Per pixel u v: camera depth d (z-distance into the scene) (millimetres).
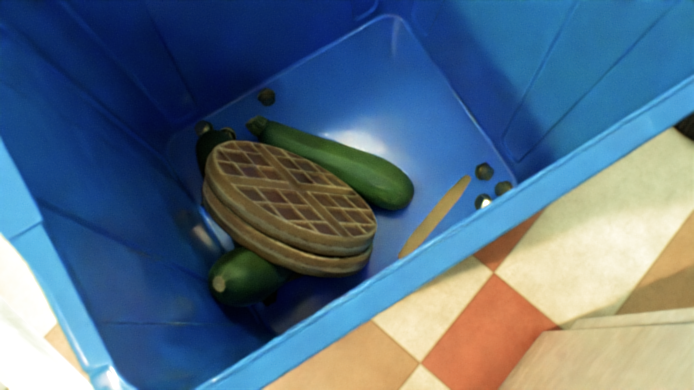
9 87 346
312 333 269
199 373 340
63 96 459
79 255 308
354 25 759
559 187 285
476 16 612
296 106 746
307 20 689
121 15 523
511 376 667
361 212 630
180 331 380
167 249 471
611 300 701
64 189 333
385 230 712
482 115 721
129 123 626
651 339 423
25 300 701
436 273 277
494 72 640
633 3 421
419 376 682
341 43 765
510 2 546
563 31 506
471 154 732
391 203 680
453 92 750
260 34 660
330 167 687
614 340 482
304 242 536
